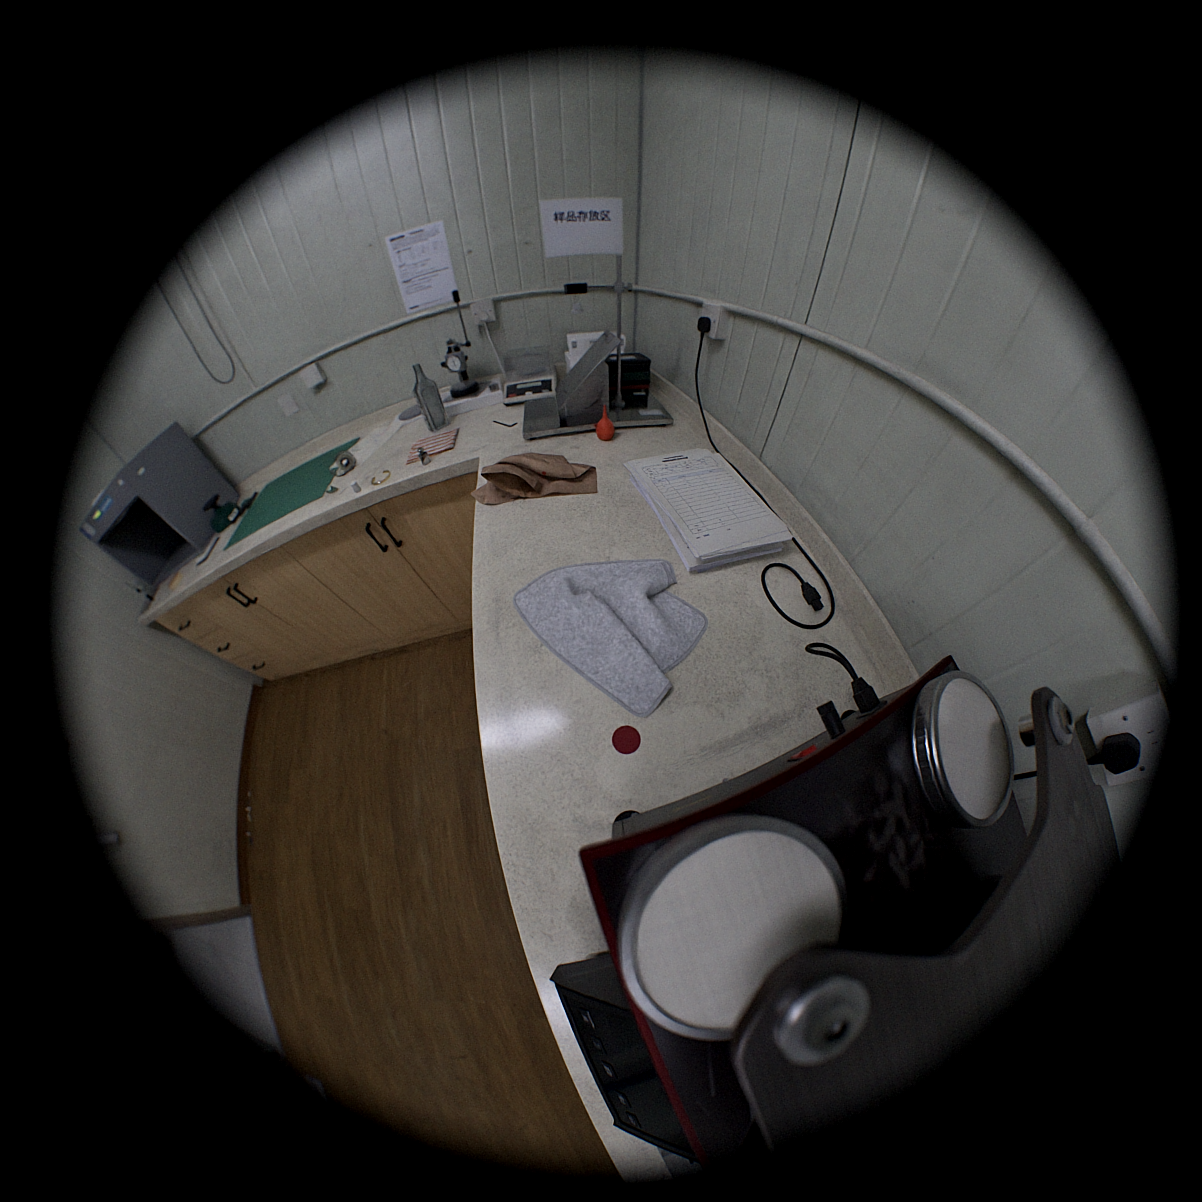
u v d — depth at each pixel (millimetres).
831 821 158
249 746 988
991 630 219
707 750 353
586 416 758
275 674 1205
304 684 1243
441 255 546
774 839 139
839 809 162
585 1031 128
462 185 362
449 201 395
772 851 136
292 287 382
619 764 346
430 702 1245
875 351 260
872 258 177
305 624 1000
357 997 460
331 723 1148
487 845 944
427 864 874
